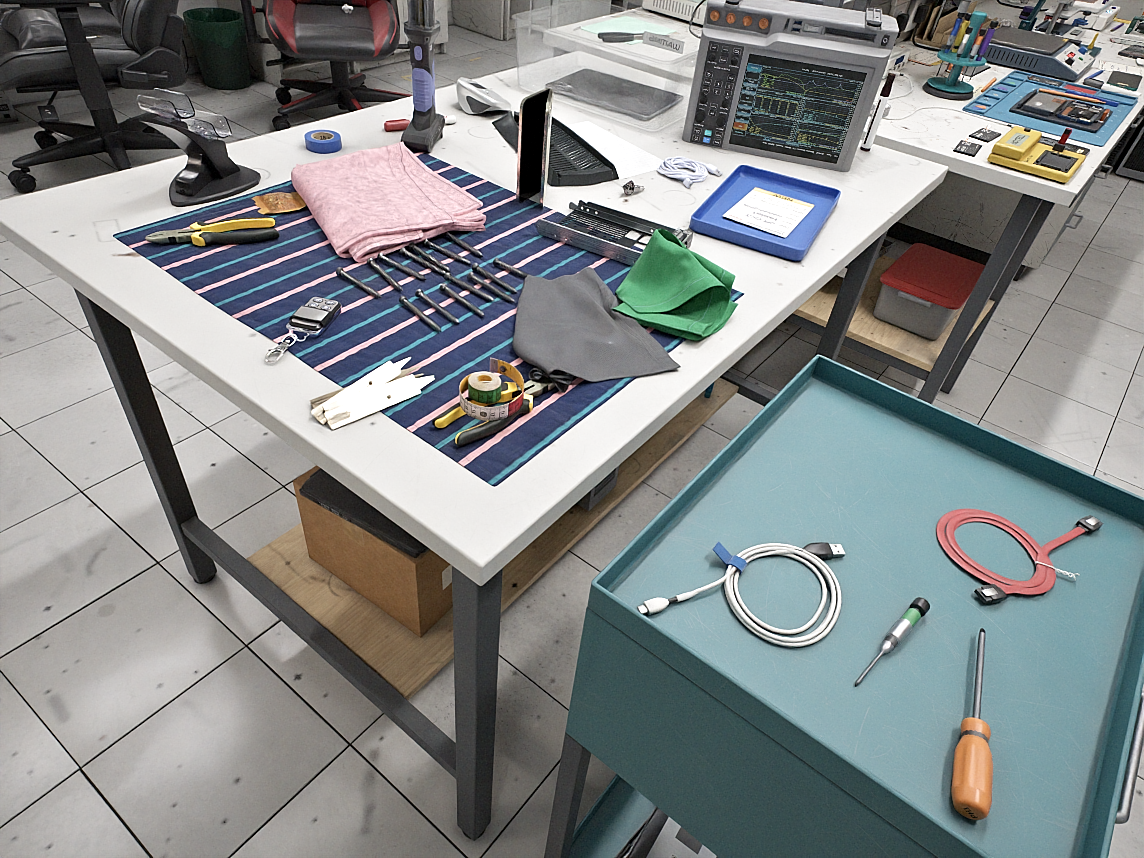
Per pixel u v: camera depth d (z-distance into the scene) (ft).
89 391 6.409
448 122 4.572
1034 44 6.854
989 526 2.495
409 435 2.497
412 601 4.040
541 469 2.431
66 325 7.051
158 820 3.996
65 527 5.340
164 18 8.354
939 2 7.319
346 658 4.076
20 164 8.654
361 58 10.146
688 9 7.100
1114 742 1.904
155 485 4.503
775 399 2.744
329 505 3.965
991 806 1.802
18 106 10.579
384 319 2.978
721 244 3.732
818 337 8.063
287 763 4.257
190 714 4.420
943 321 6.076
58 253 3.123
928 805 1.788
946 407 7.319
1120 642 2.194
